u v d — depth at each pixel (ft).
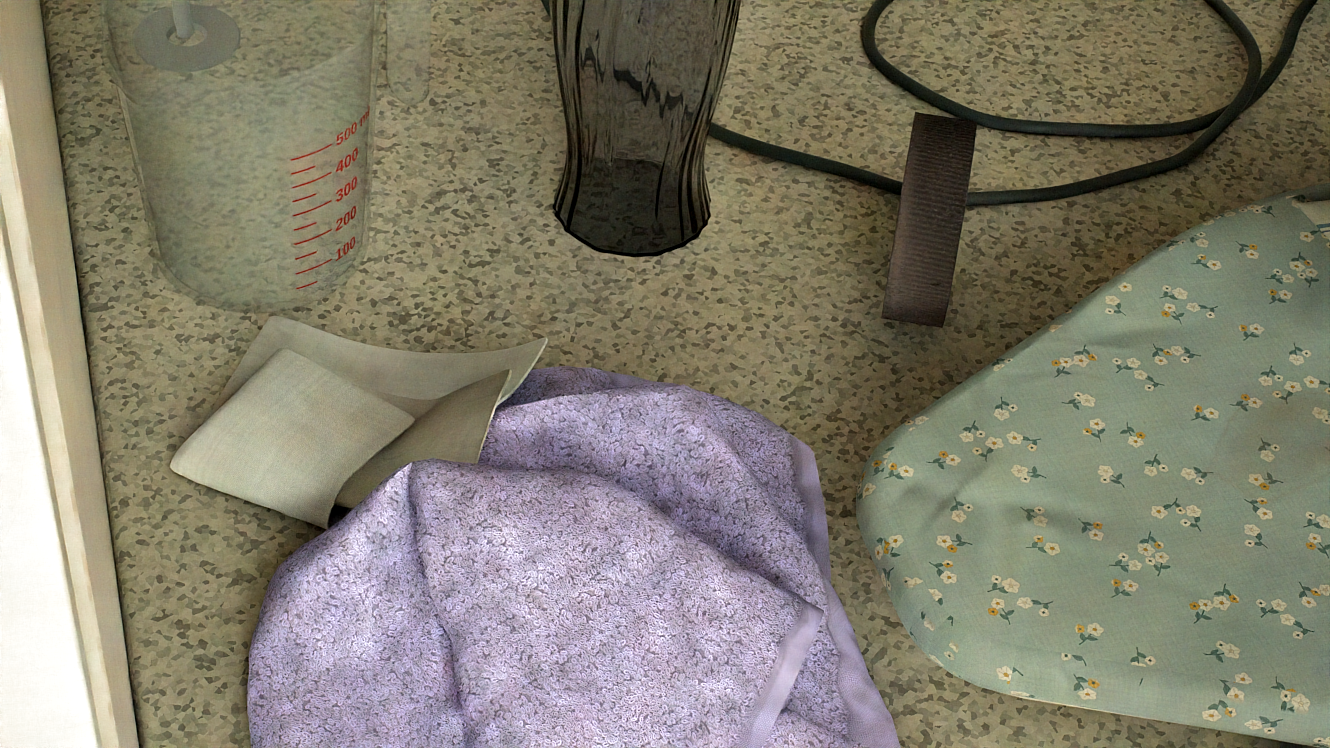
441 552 2.724
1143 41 3.748
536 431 2.931
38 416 1.368
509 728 2.634
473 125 3.519
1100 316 3.057
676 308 3.272
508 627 2.696
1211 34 3.770
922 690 2.839
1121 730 2.814
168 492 2.992
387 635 2.757
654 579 2.720
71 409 1.887
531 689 2.659
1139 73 3.691
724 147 3.514
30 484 1.376
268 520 2.968
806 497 3.006
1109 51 3.725
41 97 2.601
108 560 2.539
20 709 1.511
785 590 2.778
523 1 3.734
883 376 3.202
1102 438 2.907
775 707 2.681
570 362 3.188
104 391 3.106
